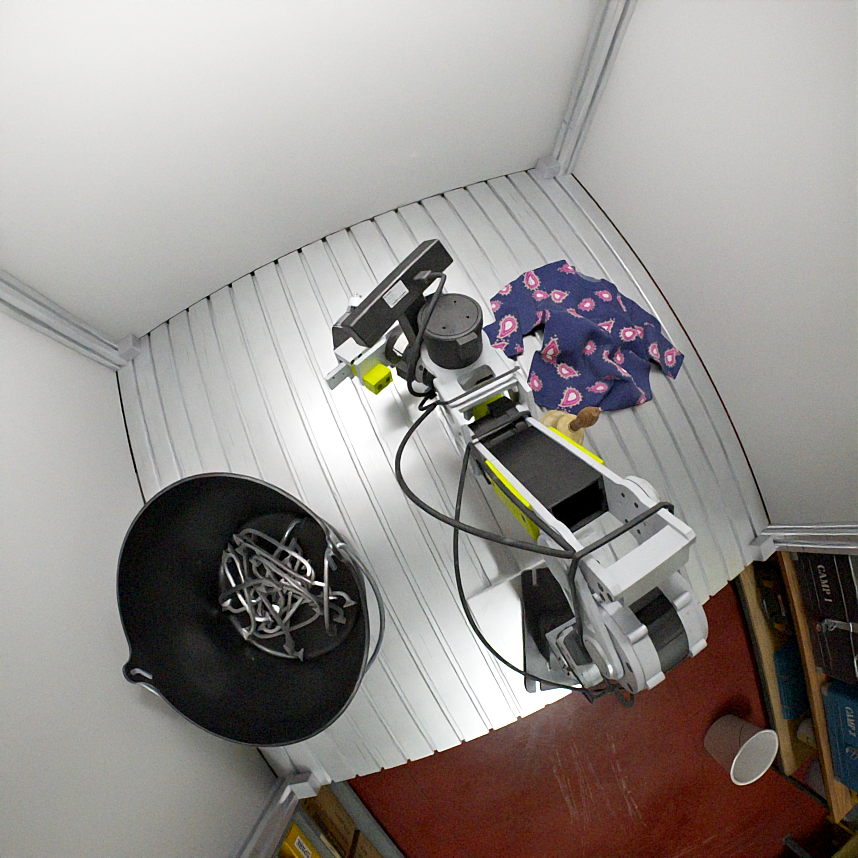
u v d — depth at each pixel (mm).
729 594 1361
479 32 389
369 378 482
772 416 537
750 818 1087
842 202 267
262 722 394
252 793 446
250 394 662
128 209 421
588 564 218
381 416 654
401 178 655
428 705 564
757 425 582
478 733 552
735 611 1344
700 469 633
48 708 240
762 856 1017
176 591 491
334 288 698
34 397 414
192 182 449
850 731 705
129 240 471
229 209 538
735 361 583
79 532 427
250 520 613
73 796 203
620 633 220
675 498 629
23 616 271
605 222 730
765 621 1216
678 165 487
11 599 265
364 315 351
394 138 554
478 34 393
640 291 703
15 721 198
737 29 251
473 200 751
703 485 628
